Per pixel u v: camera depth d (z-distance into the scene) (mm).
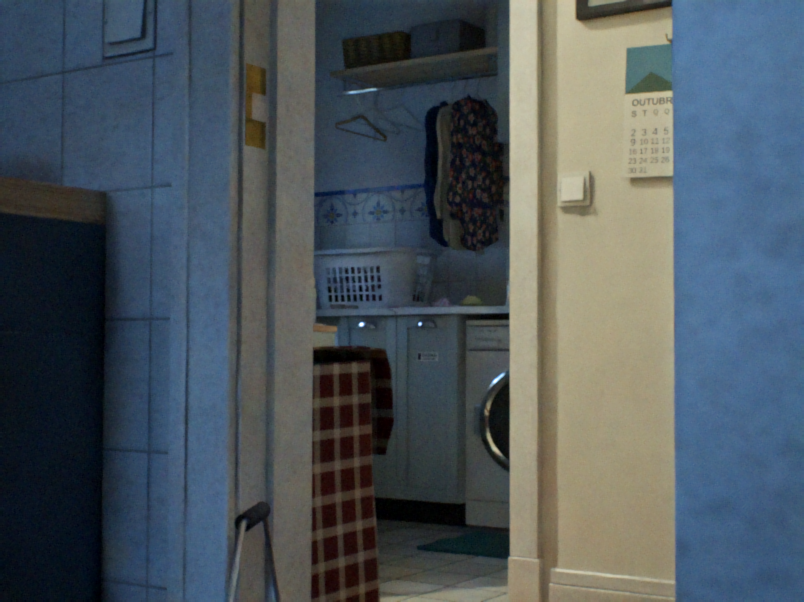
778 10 169
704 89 174
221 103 1334
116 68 1438
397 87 5642
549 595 2873
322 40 6236
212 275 1331
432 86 5868
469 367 5043
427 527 5045
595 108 2877
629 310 2812
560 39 2933
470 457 5024
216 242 1330
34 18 1519
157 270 1390
